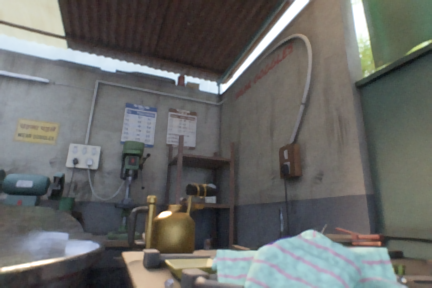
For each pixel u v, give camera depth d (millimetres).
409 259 707
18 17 2222
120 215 2066
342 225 1218
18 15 2203
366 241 756
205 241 2371
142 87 2642
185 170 2601
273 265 318
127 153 2017
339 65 1361
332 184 1305
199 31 2395
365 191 1134
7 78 2199
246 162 2192
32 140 2153
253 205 1995
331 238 899
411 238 988
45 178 1665
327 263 310
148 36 2443
